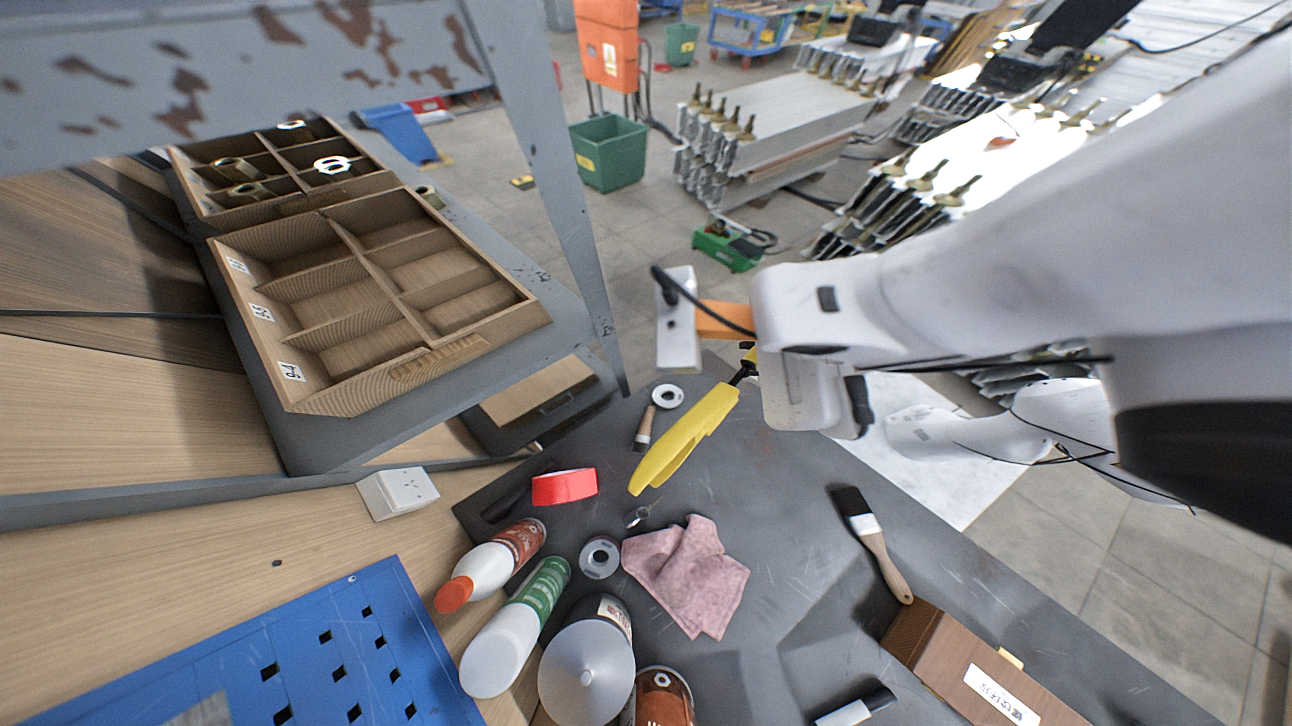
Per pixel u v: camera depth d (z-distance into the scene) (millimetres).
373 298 454
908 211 1475
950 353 122
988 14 3548
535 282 492
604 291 349
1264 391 82
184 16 84
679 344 154
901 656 386
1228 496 85
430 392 383
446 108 3072
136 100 91
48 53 78
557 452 546
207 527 246
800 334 135
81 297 315
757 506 506
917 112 2724
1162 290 70
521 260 519
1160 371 101
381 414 366
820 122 1914
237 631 202
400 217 543
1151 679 404
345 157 667
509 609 314
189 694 170
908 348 130
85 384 260
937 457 635
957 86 2438
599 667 338
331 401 319
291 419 360
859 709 373
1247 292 63
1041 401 435
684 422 262
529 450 1073
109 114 90
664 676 382
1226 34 2503
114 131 93
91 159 94
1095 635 426
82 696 147
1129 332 86
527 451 1046
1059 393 419
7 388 223
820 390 189
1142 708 389
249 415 354
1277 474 76
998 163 1371
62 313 285
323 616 244
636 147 2118
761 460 546
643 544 444
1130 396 109
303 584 265
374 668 242
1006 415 495
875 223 1478
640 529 484
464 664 266
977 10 3640
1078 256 76
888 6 2736
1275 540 86
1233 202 57
